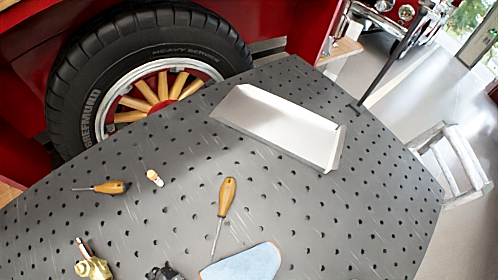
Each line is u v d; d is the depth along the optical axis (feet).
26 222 0.957
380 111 5.653
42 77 1.513
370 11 6.464
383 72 1.448
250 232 1.176
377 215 1.261
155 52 1.650
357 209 1.289
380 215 1.261
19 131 1.644
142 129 1.574
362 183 1.417
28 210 1.015
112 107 1.984
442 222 3.459
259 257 0.914
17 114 1.502
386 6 5.541
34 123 1.770
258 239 1.153
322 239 1.162
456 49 17.456
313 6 2.764
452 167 4.542
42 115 1.802
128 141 1.494
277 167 1.460
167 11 1.411
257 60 6.578
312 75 2.198
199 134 1.584
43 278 0.772
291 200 1.355
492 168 4.678
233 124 1.587
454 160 4.731
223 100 1.822
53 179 1.211
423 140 2.427
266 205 1.286
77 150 1.814
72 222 1.056
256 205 1.283
